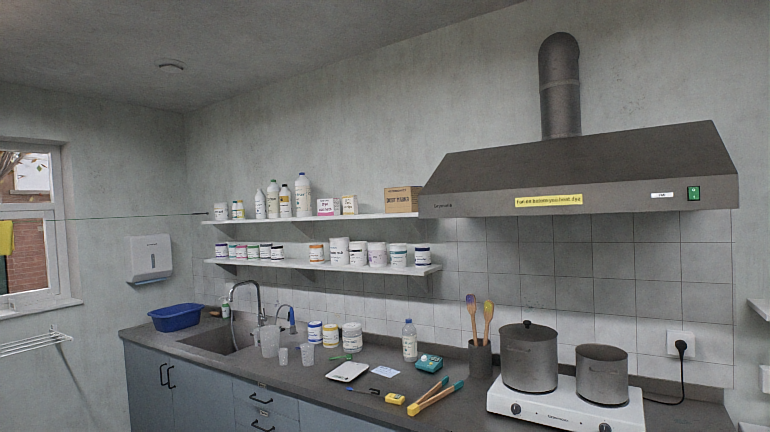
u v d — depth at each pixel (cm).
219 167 290.7
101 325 259.9
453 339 191.3
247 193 274.1
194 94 267.5
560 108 144.3
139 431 263.3
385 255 197.8
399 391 159.5
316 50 205.9
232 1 153.3
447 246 190.5
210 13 161.4
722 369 134.2
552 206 117.5
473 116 180.6
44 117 236.4
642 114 144.3
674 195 100.7
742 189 129.6
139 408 261.1
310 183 239.9
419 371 177.9
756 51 125.5
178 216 308.8
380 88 208.1
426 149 194.9
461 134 184.3
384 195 191.0
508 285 174.9
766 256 127.0
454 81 184.8
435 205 139.1
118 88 245.5
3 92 220.0
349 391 161.8
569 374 161.8
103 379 259.5
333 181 229.6
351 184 222.3
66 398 241.2
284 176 252.4
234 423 200.6
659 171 105.0
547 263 165.2
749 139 127.9
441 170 154.4
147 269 274.9
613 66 148.6
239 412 197.6
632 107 146.0
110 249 266.3
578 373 131.5
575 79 144.1
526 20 165.3
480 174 139.9
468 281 185.4
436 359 180.4
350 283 225.5
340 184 226.8
